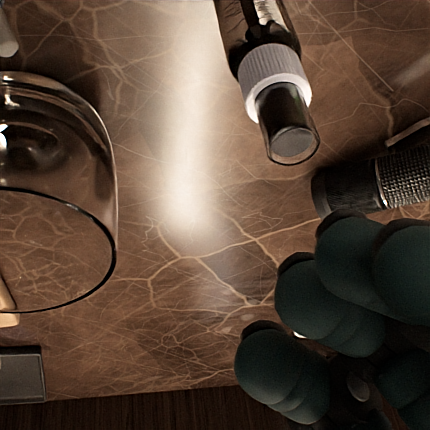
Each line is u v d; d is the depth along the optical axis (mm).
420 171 294
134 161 307
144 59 256
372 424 99
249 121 296
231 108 287
